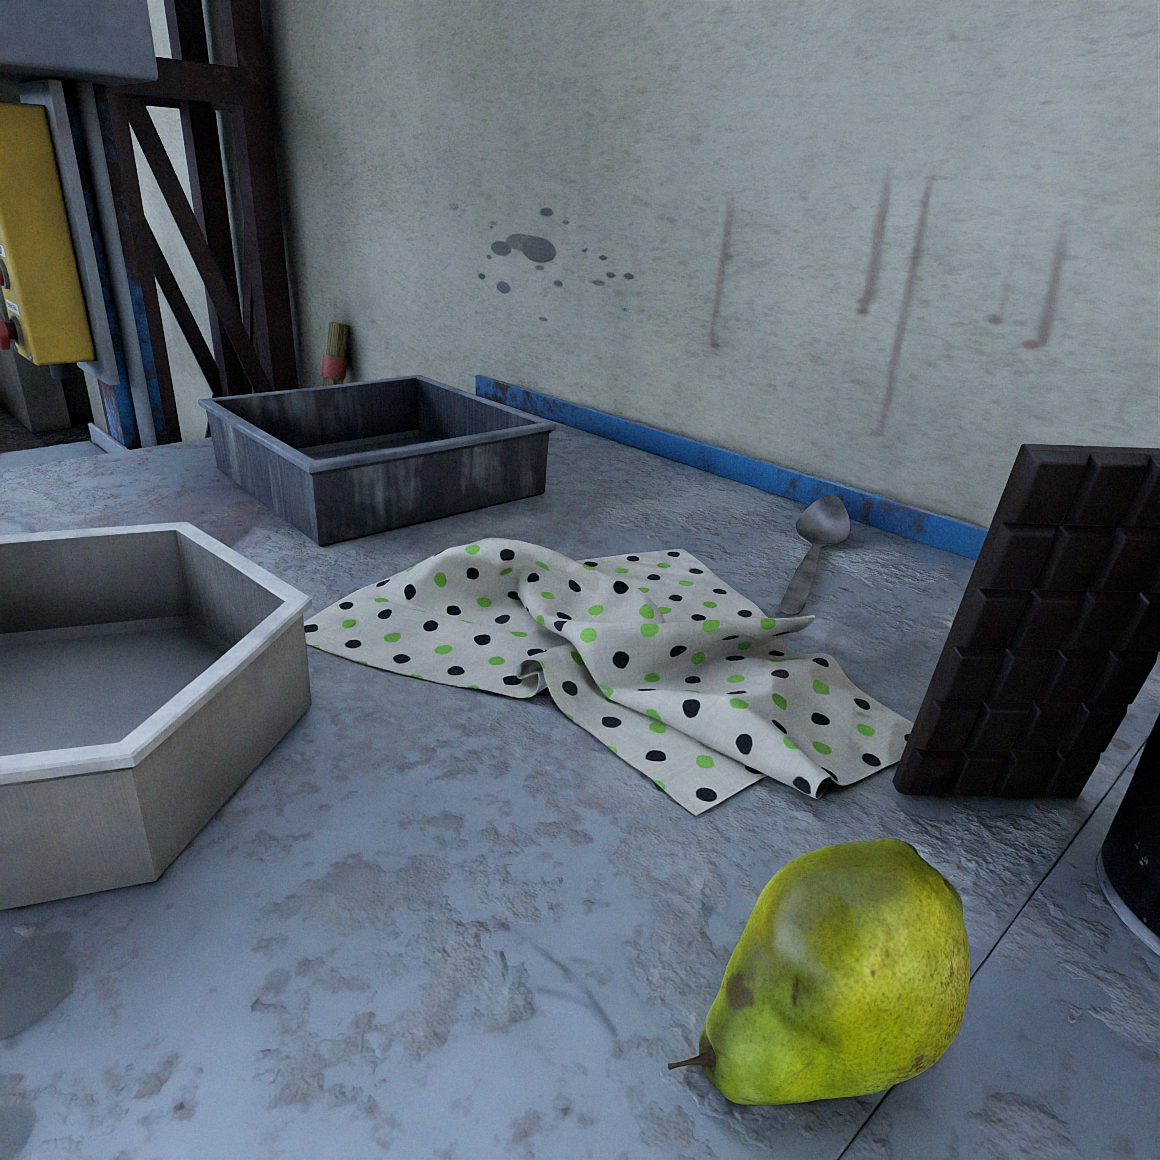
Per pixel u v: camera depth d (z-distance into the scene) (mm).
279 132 1338
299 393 762
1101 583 317
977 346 650
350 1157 232
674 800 373
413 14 1027
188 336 1566
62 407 3494
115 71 769
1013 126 592
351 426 807
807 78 691
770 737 383
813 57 683
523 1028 269
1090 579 315
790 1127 245
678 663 468
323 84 1211
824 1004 223
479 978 285
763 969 235
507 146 969
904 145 650
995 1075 262
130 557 459
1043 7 561
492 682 448
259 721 372
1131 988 294
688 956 297
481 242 1049
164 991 275
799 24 684
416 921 306
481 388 1036
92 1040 259
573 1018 273
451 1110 244
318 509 590
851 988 221
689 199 807
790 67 699
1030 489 292
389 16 1061
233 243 1572
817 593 574
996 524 308
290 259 1426
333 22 1152
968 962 242
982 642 330
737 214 773
